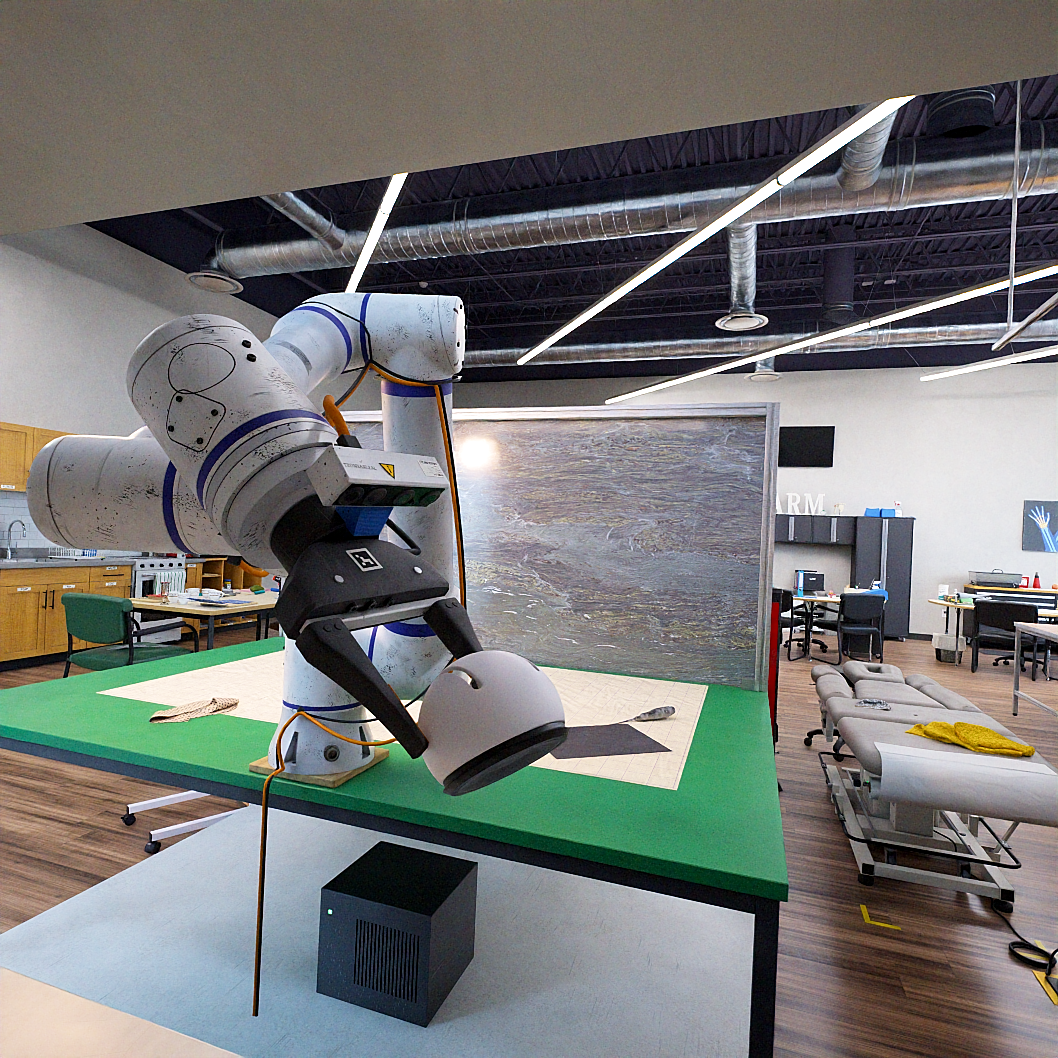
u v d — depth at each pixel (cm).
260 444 39.8
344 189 824.5
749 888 93.1
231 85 14.9
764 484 211.9
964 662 824.6
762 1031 93.2
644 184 535.1
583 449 235.9
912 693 337.6
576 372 1202.2
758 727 169.6
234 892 198.3
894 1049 178.0
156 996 153.7
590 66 13.8
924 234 754.5
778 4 12.0
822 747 445.3
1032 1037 184.9
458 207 588.9
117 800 311.7
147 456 54.1
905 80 13.8
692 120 15.4
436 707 33.4
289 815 252.4
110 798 313.5
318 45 13.5
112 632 404.2
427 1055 140.1
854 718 282.8
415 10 12.5
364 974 153.1
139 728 146.0
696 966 173.6
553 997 159.5
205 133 16.8
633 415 226.3
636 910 198.5
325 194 839.1
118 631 402.2
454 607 43.6
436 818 109.4
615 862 99.5
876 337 842.6
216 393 41.7
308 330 92.2
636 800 118.5
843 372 1058.1
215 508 40.5
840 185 490.3
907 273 854.5
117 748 133.1
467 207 586.1
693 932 188.7
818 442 1059.7
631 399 1168.5
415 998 148.6
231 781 123.4
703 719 174.9
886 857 272.1
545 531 240.0
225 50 13.8
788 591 771.2
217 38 13.5
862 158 454.3
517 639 242.8
